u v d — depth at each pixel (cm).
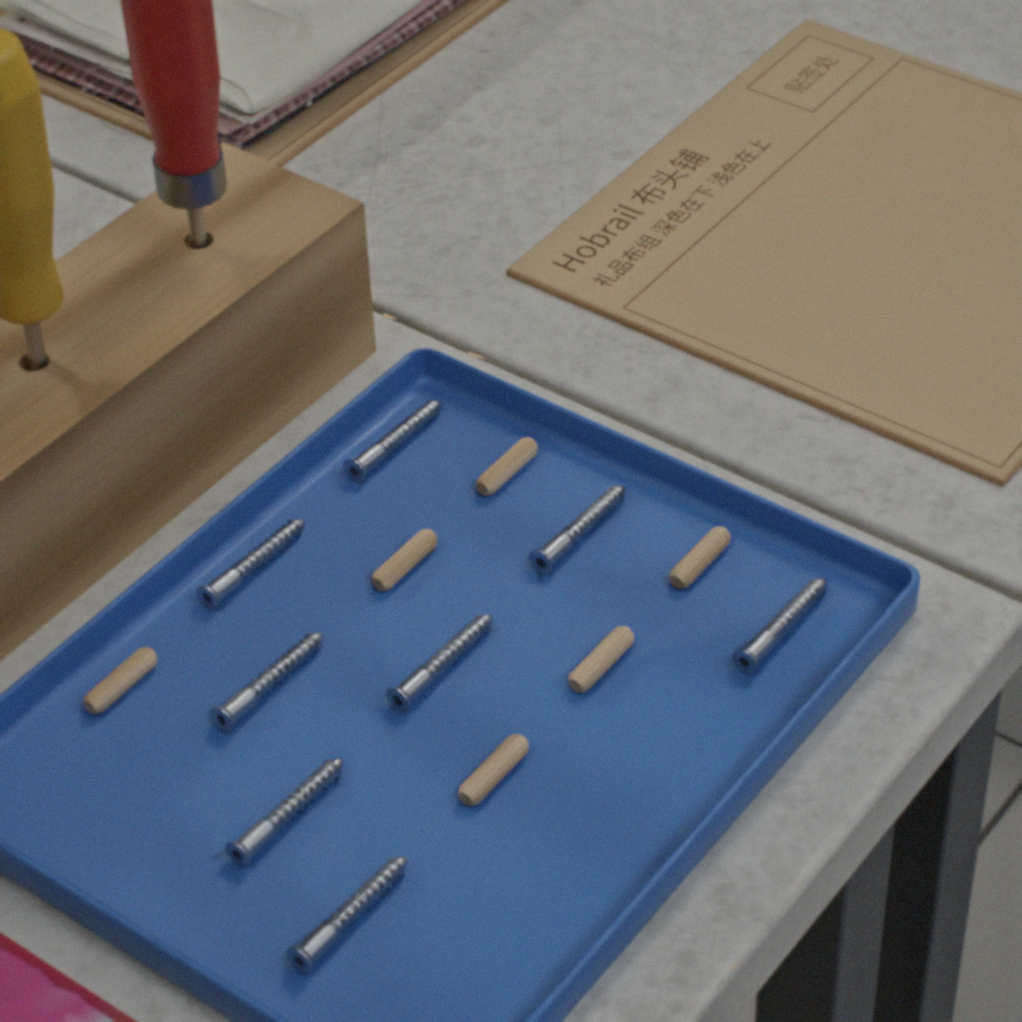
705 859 77.4
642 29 113.3
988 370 94.1
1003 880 173.1
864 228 101.0
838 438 92.0
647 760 80.0
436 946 74.7
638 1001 73.5
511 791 79.2
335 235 91.2
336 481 90.4
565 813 78.4
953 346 95.2
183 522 89.6
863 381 93.8
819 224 101.3
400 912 75.7
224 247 90.0
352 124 108.3
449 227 102.4
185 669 83.6
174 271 89.0
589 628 84.5
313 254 90.5
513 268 99.7
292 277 89.9
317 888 76.5
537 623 84.7
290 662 82.9
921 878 102.1
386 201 103.9
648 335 96.7
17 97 77.1
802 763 80.2
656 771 79.6
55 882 75.2
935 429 91.7
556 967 74.0
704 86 109.7
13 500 81.8
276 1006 73.2
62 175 106.0
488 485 89.0
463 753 80.4
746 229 101.2
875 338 95.7
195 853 77.6
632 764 79.9
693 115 107.4
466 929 75.1
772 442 91.9
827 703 80.8
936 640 84.1
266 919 75.6
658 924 75.6
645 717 81.4
